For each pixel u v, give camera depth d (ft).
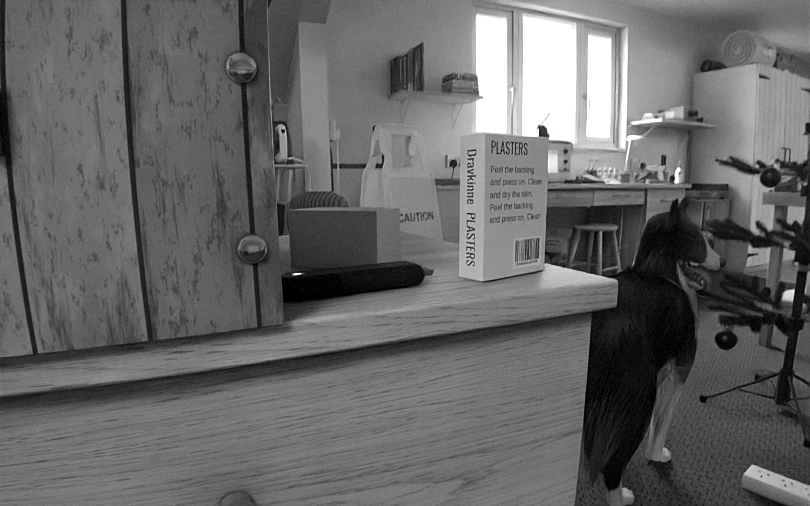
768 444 4.110
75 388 0.699
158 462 0.802
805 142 12.442
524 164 1.126
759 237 4.558
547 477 1.182
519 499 1.156
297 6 6.130
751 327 4.066
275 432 0.878
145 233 0.686
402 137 9.826
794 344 4.581
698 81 12.727
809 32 12.233
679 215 3.971
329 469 0.935
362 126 9.459
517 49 10.833
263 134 0.731
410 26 9.490
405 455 1.000
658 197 10.311
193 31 0.665
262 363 0.850
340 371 0.909
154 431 0.792
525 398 1.105
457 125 10.271
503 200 1.099
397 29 9.397
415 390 0.983
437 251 1.618
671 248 3.976
